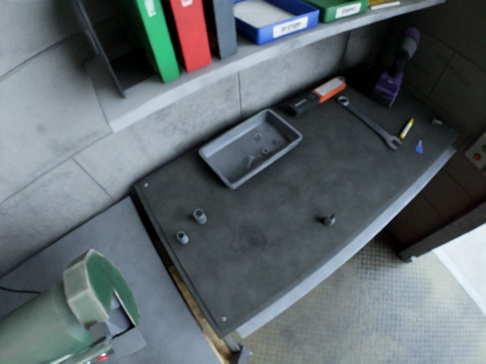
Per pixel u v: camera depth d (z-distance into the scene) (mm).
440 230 1014
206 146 657
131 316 406
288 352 1196
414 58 791
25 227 542
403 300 1263
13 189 451
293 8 389
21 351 305
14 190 454
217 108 665
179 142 679
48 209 555
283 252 543
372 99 759
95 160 548
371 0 427
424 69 780
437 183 986
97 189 618
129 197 695
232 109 702
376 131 688
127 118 299
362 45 809
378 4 417
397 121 711
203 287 516
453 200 940
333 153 663
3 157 390
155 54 272
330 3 420
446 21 607
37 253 635
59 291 361
